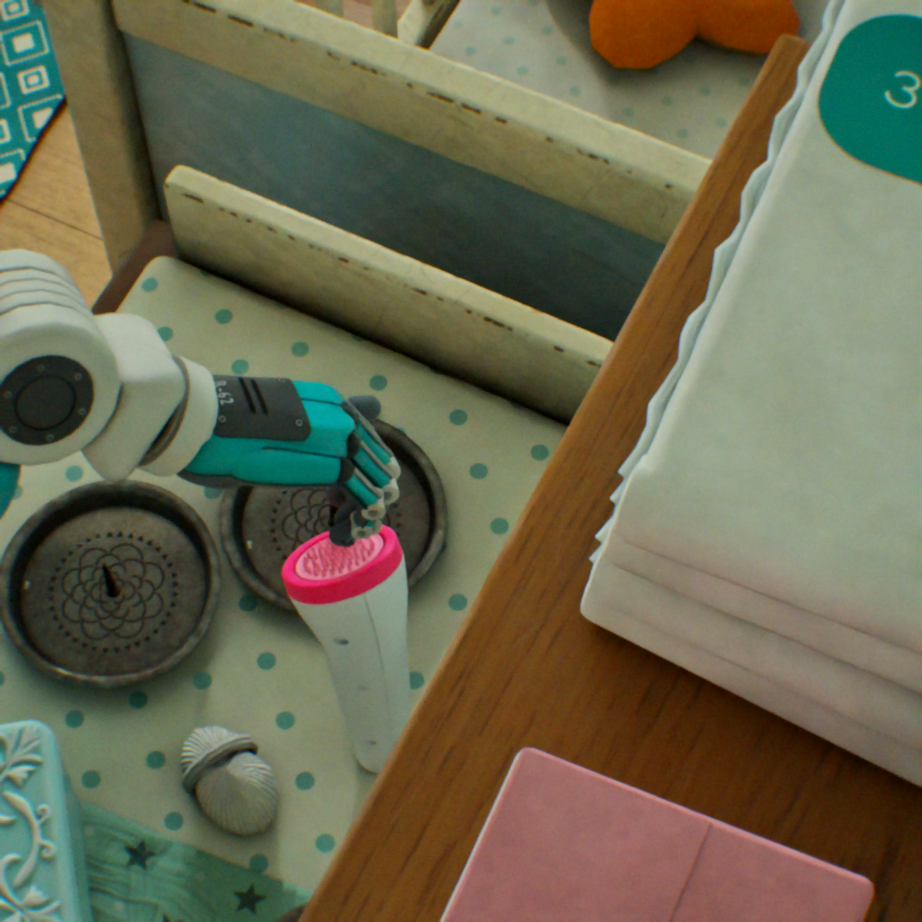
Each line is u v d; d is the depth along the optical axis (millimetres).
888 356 490
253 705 1058
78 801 1027
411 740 539
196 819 1031
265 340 1154
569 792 405
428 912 518
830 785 531
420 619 1078
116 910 1009
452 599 1082
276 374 1144
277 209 1131
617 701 543
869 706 502
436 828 528
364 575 900
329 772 1041
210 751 1015
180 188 1139
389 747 1014
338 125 1242
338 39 1183
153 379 792
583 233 1216
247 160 1320
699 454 479
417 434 1126
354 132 1240
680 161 1141
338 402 865
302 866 1019
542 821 402
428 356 1155
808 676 505
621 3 1712
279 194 1335
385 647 926
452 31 1763
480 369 1140
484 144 1179
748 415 484
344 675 945
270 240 1133
